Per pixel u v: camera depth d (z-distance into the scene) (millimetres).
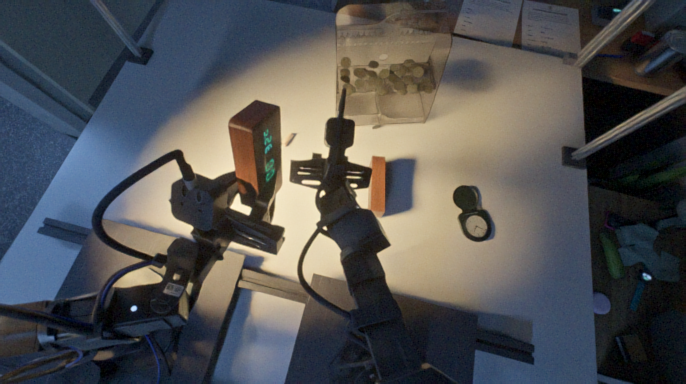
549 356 679
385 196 805
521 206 801
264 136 385
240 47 975
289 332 688
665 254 1132
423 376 263
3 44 1180
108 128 864
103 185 804
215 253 356
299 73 943
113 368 604
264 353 672
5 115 1830
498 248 762
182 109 890
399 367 275
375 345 291
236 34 994
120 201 789
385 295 328
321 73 944
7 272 724
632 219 1181
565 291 728
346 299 671
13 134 1786
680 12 1034
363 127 878
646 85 1057
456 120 891
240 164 396
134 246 704
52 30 1317
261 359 668
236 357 669
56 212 777
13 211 1624
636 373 997
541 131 883
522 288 729
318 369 623
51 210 778
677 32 987
